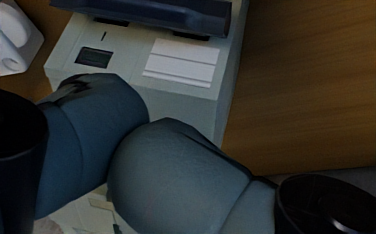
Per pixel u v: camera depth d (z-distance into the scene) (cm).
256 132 20.2
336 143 19.5
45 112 5.5
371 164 20.1
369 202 5.6
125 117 6.4
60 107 5.8
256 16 15.2
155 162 5.6
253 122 19.7
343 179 21.2
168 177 5.5
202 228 5.3
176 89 9.1
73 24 10.1
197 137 5.9
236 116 19.6
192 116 9.6
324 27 15.0
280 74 17.1
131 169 5.7
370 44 15.1
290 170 21.9
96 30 10.0
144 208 5.6
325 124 18.7
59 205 5.7
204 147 5.8
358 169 21.2
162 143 5.8
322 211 5.1
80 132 5.8
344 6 14.2
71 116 5.8
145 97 9.5
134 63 9.5
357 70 16.1
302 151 20.5
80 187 6.0
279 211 5.0
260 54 16.5
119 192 5.8
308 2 14.4
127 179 5.7
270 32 15.6
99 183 6.3
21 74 20.8
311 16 14.8
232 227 5.2
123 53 9.7
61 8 9.5
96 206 10.0
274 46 16.1
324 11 14.5
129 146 5.9
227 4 8.9
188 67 9.4
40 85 21.1
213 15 8.8
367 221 5.1
